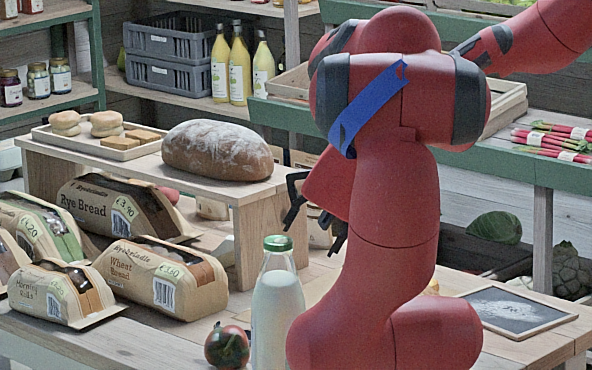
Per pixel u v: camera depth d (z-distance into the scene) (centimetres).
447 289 288.2
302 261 301.4
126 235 316.5
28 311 281.4
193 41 553.1
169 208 320.8
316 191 238.7
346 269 191.5
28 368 403.8
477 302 280.3
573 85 487.9
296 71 489.7
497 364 254.9
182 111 624.3
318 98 185.4
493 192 521.5
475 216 529.6
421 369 196.3
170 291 276.5
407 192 181.2
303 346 194.4
